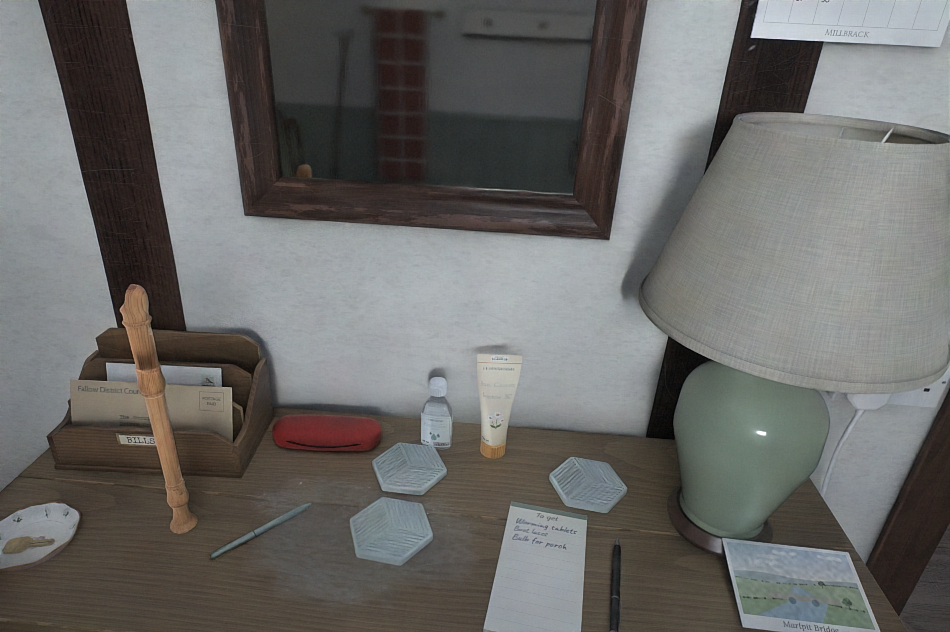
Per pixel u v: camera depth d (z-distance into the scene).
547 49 0.715
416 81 0.742
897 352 0.517
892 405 0.905
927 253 0.508
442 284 0.871
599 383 0.926
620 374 0.916
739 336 0.546
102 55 0.760
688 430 0.697
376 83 0.747
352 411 0.985
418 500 0.800
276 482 0.819
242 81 0.745
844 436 0.892
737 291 0.547
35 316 0.948
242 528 0.744
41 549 0.694
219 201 0.840
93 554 0.698
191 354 0.891
